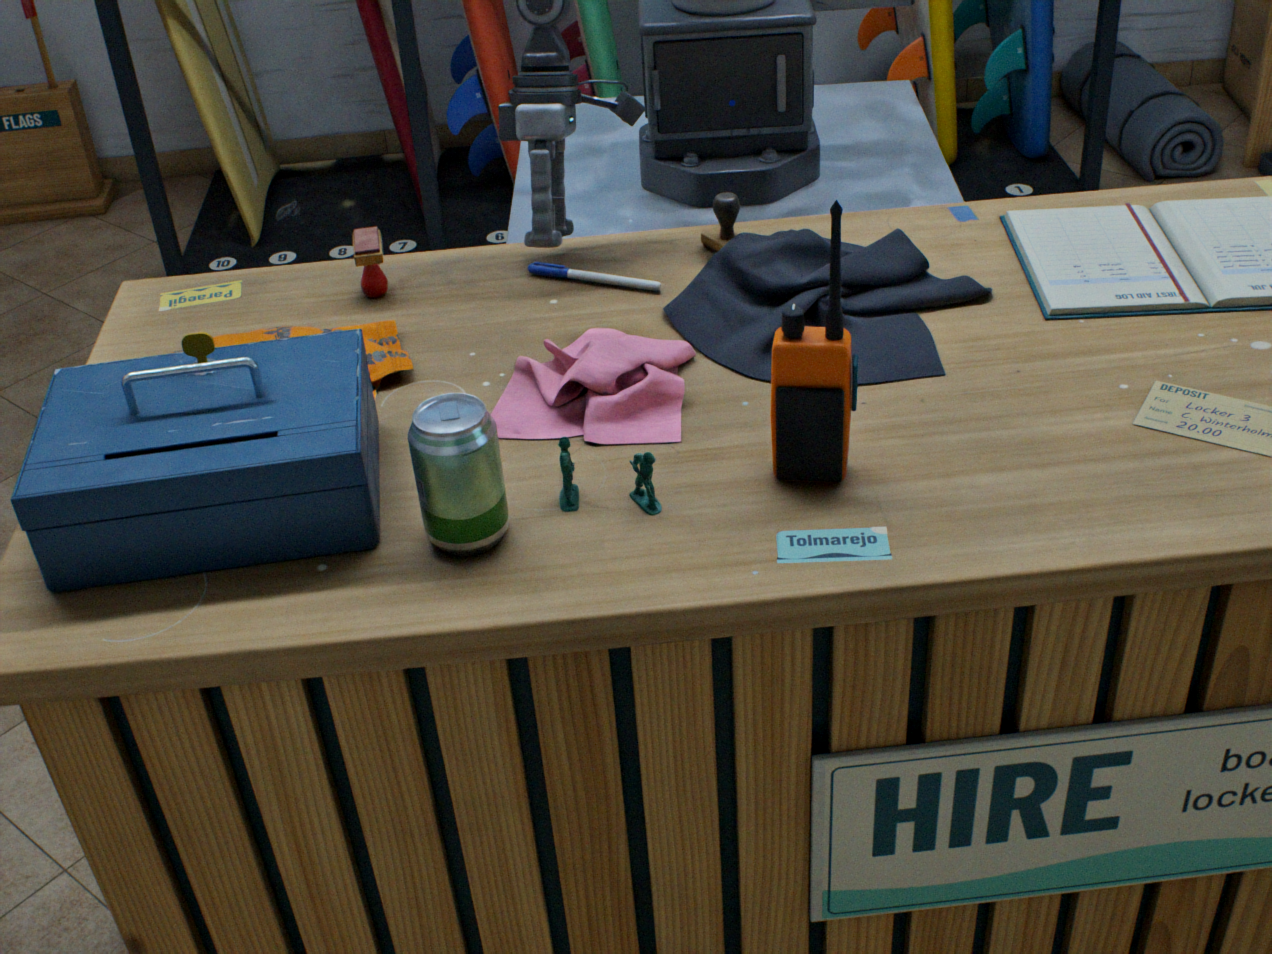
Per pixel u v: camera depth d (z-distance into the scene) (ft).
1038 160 12.536
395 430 4.186
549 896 4.265
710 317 4.505
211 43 11.525
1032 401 4.108
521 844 4.036
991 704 3.869
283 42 12.879
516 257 5.022
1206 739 3.983
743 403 4.188
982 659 3.771
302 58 12.978
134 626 3.545
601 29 11.179
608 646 3.533
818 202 5.779
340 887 4.082
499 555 3.689
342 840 3.971
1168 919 4.490
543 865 4.183
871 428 4.048
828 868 4.161
